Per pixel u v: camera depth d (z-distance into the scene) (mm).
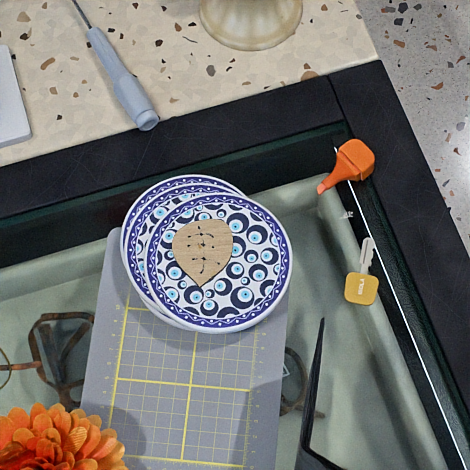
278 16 741
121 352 653
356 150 694
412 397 721
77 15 764
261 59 746
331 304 793
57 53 750
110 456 596
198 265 637
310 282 800
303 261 808
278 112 728
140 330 659
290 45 751
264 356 651
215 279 636
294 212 823
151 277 637
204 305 629
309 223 822
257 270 639
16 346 780
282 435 751
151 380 645
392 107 729
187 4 767
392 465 741
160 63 745
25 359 776
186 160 712
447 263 679
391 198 699
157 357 651
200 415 635
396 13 1824
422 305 670
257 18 733
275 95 734
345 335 782
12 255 802
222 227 648
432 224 691
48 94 735
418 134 1721
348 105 730
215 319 625
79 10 753
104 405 638
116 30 758
